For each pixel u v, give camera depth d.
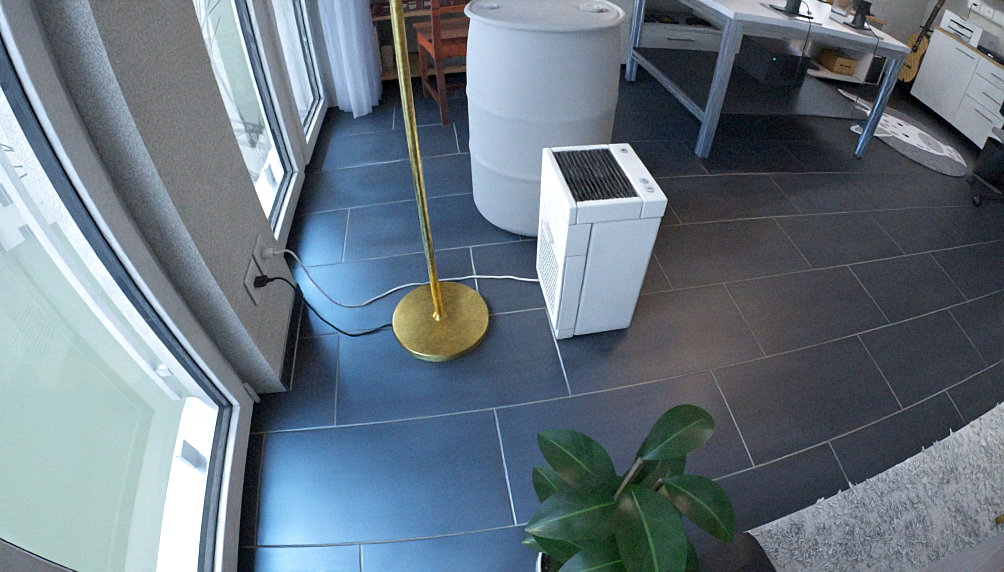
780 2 1.759
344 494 0.994
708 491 0.455
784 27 1.511
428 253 1.136
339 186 1.829
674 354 1.269
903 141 2.323
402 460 1.060
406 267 1.504
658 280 1.465
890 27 2.916
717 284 1.453
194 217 0.784
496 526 0.955
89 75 0.497
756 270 1.499
